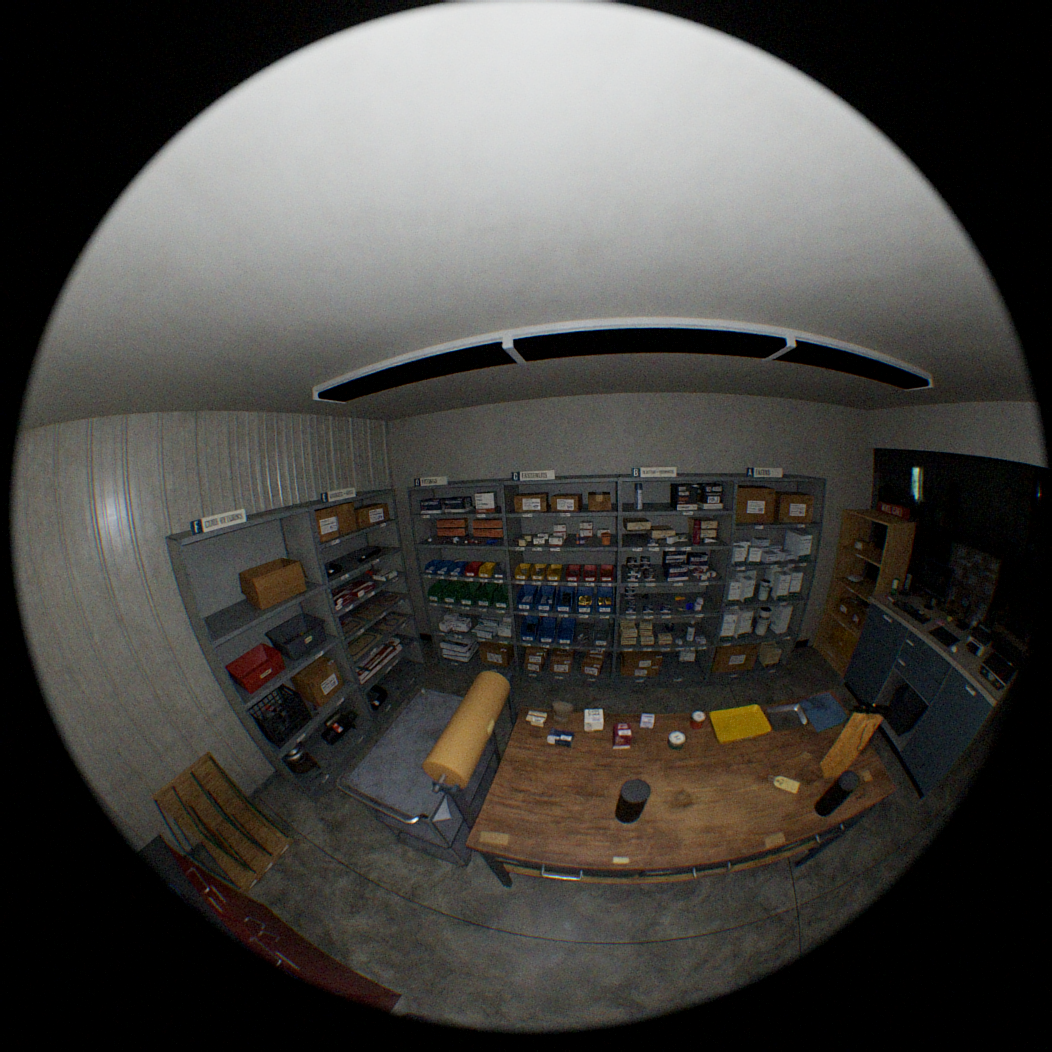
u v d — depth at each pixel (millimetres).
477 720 933
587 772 953
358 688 1902
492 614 3149
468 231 488
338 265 496
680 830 598
